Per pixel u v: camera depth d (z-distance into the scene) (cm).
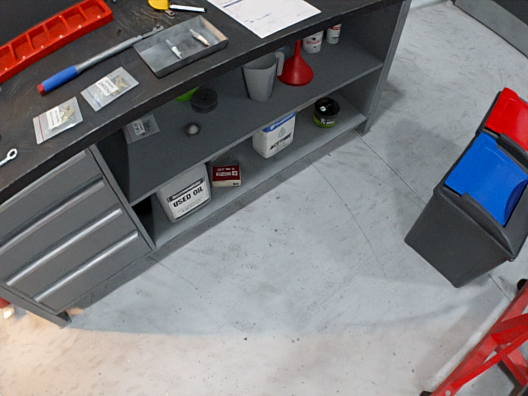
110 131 81.2
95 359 135.1
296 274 156.1
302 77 137.1
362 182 178.4
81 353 135.7
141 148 123.6
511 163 125.7
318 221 168.1
